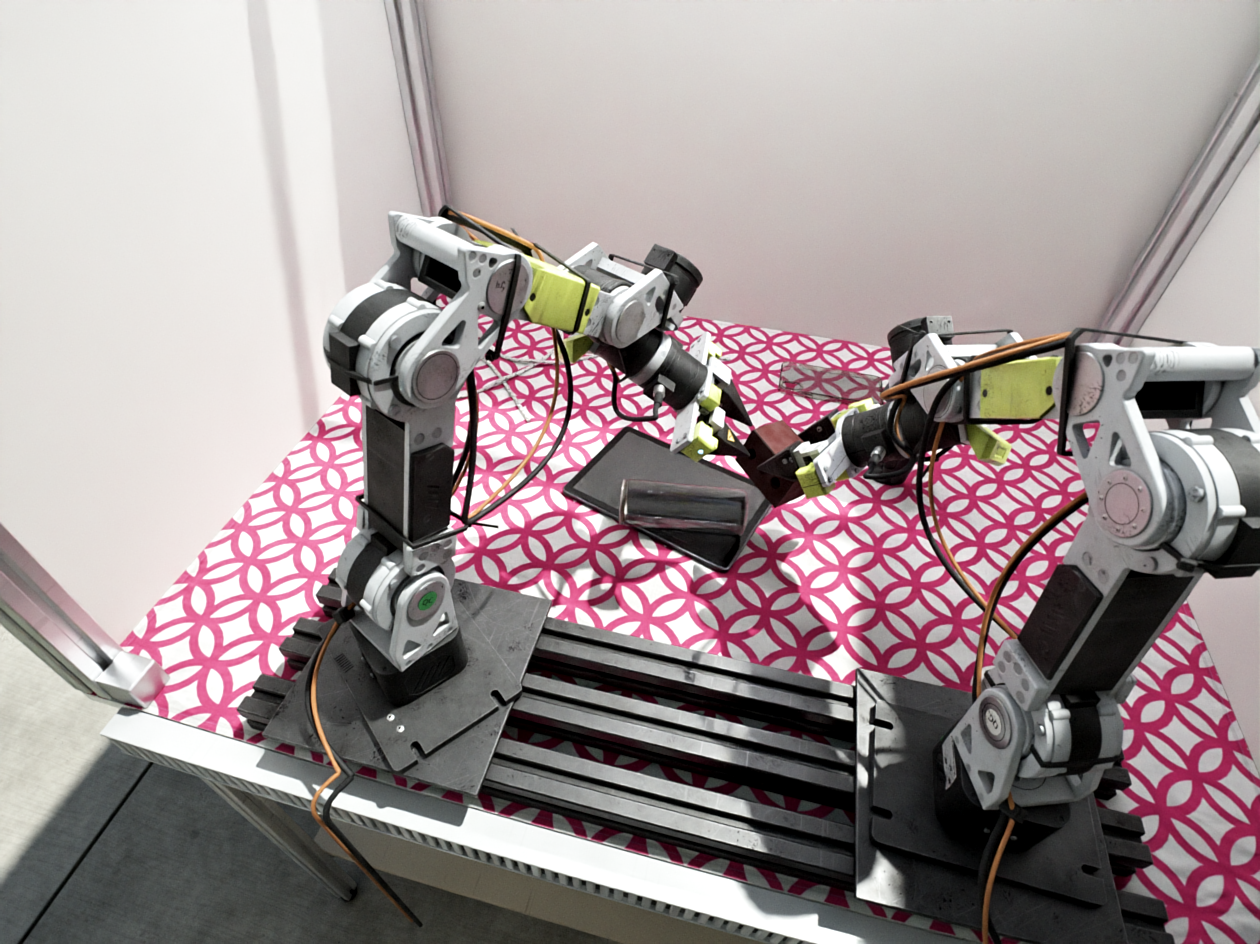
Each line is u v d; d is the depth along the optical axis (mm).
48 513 582
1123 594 377
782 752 589
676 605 741
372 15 885
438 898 1274
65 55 519
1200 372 341
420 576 514
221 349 745
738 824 547
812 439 733
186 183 657
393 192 1021
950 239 980
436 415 451
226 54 671
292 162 796
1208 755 631
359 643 569
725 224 1047
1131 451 343
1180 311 875
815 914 533
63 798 1375
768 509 840
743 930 547
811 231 1022
